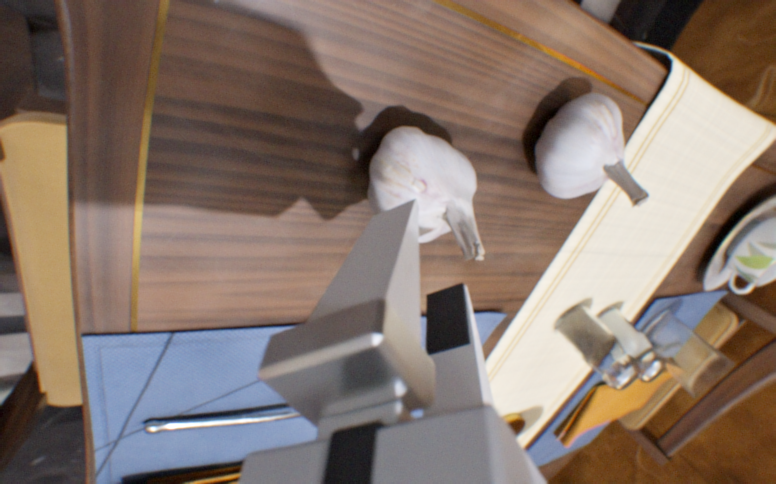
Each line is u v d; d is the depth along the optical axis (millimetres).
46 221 409
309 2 158
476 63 206
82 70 137
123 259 187
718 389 791
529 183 278
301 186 205
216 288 219
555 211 309
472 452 66
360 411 85
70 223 168
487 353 400
